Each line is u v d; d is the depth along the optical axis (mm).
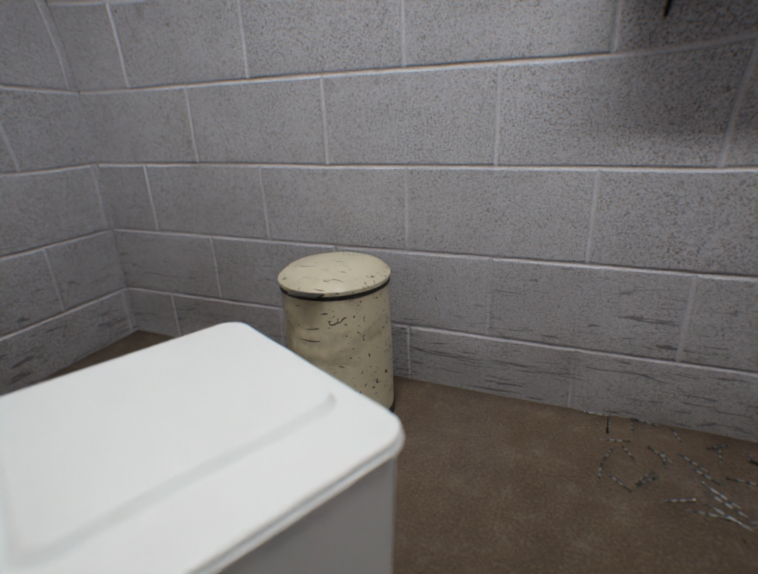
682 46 838
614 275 1012
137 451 437
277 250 1325
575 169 970
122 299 1606
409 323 1247
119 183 1464
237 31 1140
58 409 505
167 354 633
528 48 923
